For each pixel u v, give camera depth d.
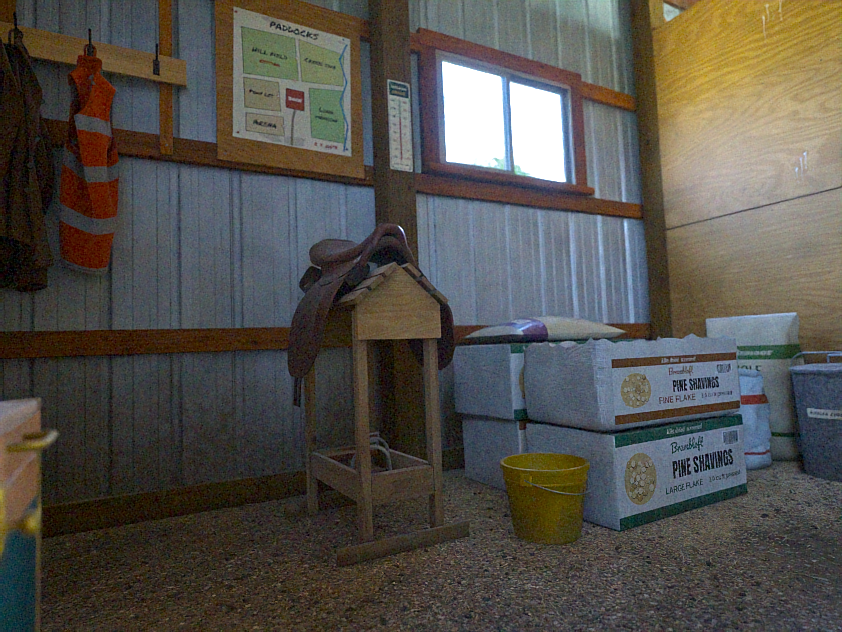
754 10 2.733
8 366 1.779
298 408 2.251
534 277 2.908
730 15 2.841
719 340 1.914
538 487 1.523
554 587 1.264
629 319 3.271
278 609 1.209
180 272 2.057
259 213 2.216
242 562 1.496
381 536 1.661
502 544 1.553
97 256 1.804
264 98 2.209
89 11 1.972
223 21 2.153
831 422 2.079
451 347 1.739
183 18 2.130
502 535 1.628
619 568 1.357
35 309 1.825
